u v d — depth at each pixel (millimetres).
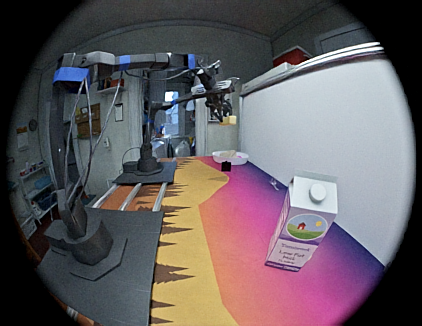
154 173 733
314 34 627
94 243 166
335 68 237
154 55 209
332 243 229
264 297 153
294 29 841
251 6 713
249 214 436
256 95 882
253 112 968
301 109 482
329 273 147
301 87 447
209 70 325
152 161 749
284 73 503
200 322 111
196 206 489
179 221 400
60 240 128
